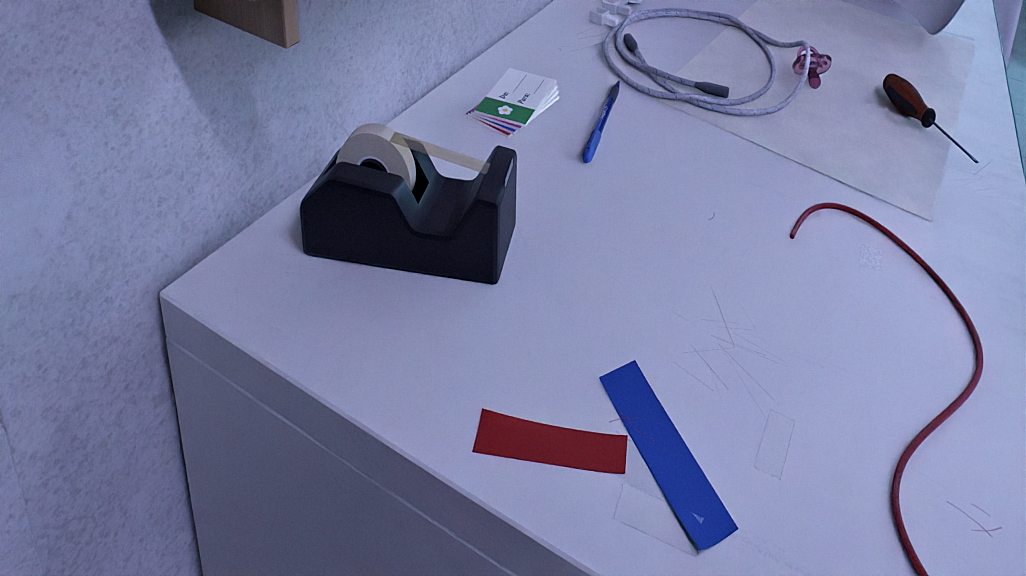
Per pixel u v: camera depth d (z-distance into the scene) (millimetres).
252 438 452
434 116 676
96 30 409
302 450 430
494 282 498
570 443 403
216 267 484
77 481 440
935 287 545
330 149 610
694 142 686
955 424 439
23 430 404
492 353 450
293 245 511
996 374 477
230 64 500
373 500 410
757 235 577
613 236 558
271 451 446
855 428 430
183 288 465
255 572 495
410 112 677
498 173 506
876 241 586
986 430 438
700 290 518
